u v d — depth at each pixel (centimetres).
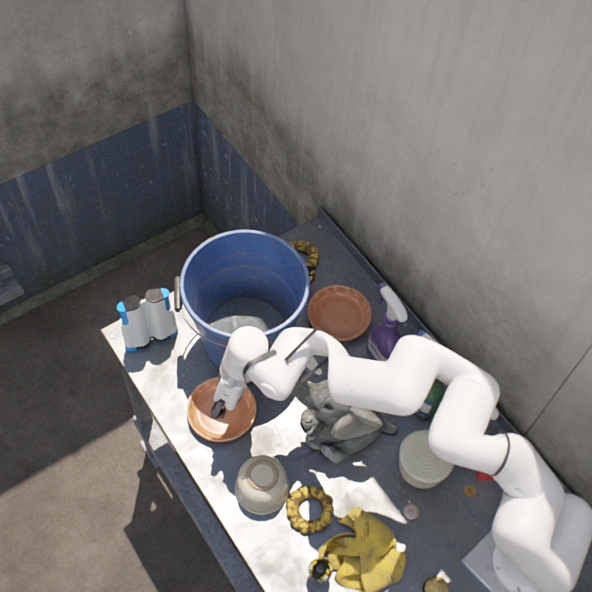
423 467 165.0
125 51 225.3
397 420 179.8
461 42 132.3
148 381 183.0
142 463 252.9
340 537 163.8
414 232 175.2
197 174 286.3
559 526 134.4
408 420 179.9
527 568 130.6
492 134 136.7
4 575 232.7
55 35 207.7
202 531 217.3
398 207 176.1
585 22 108.6
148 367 185.0
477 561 161.4
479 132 139.4
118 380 268.7
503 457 124.0
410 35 143.2
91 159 249.0
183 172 280.7
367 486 171.0
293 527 165.6
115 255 293.0
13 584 231.4
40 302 283.7
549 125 123.9
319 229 209.1
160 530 241.4
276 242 174.9
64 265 279.8
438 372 133.8
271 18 185.1
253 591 207.9
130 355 186.6
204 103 249.2
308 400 159.5
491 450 123.3
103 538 239.5
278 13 181.1
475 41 129.3
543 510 128.0
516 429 177.8
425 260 176.9
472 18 127.3
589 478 161.7
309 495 167.6
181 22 229.6
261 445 175.4
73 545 238.1
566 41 113.1
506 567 157.3
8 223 248.2
